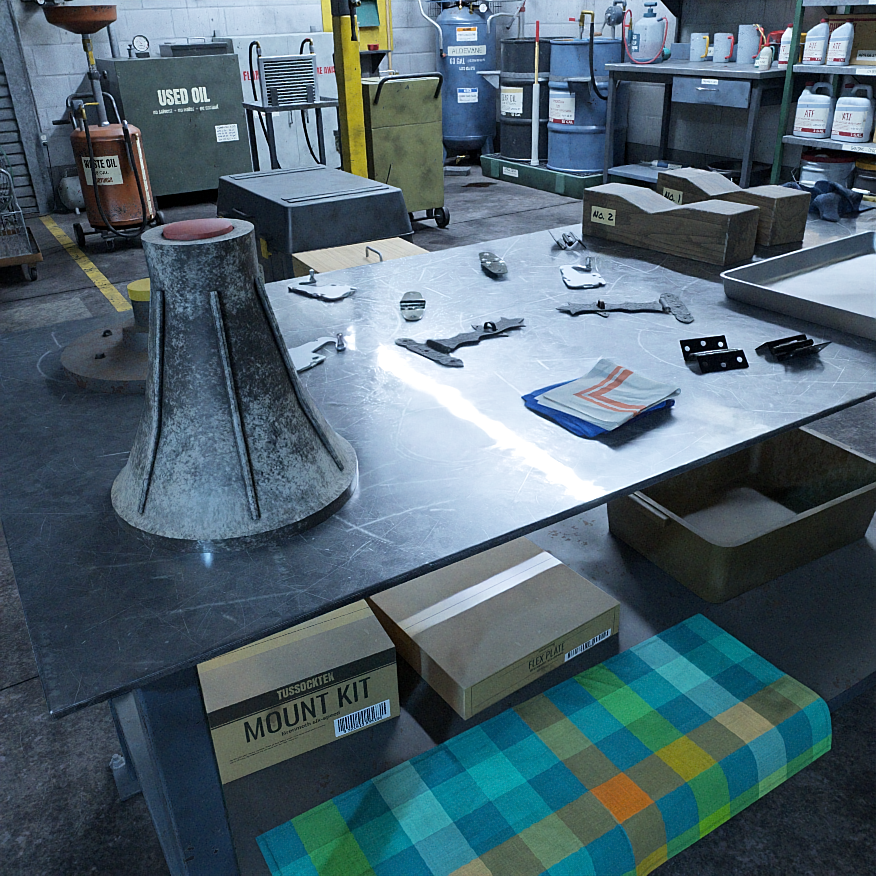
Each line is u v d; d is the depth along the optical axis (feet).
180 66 18.859
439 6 23.790
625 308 4.053
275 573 2.252
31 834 4.783
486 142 23.569
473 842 3.840
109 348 3.594
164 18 20.256
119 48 19.997
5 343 3.931
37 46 19.123
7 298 14.076
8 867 4.601
